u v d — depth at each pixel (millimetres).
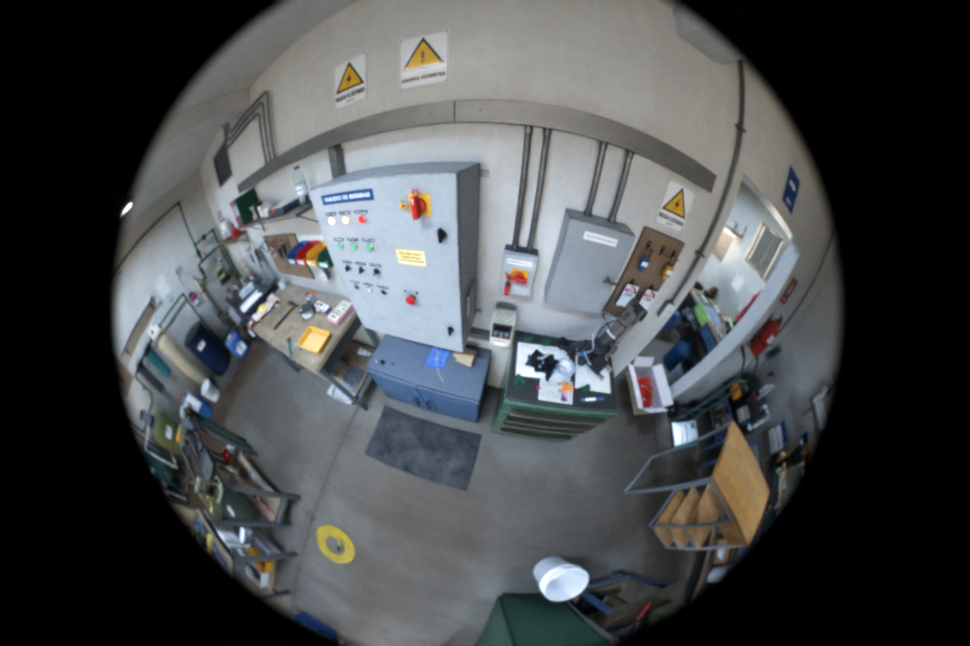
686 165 349
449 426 1568
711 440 1060
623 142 402
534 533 896
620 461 1243
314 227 997
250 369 1609
